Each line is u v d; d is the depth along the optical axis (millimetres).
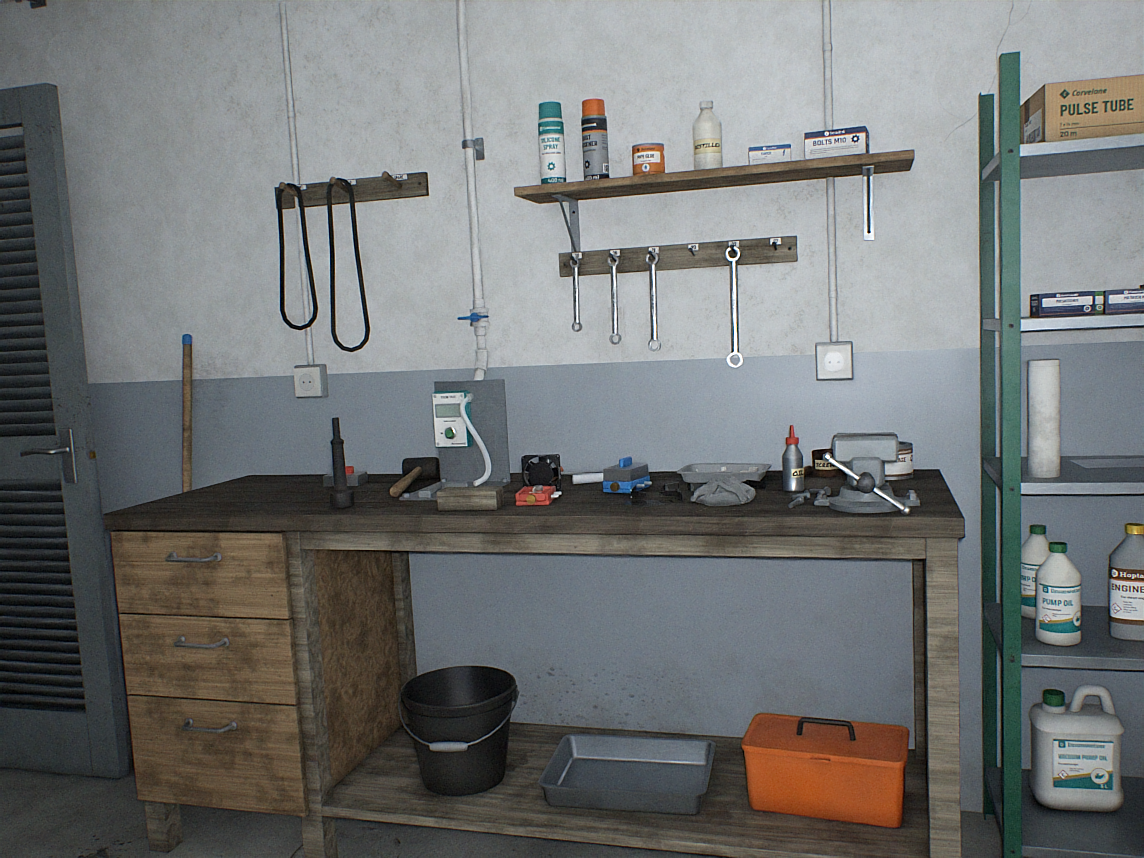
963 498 2468
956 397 2445
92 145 3054
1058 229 2338
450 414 2582
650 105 2568
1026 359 2390
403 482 2514
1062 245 2339
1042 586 2142
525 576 2822
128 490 3170
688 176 2365
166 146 2982
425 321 2815
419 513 2225
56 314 2842
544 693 2849
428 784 2454
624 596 2747
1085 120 1979
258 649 2373
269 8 2834
